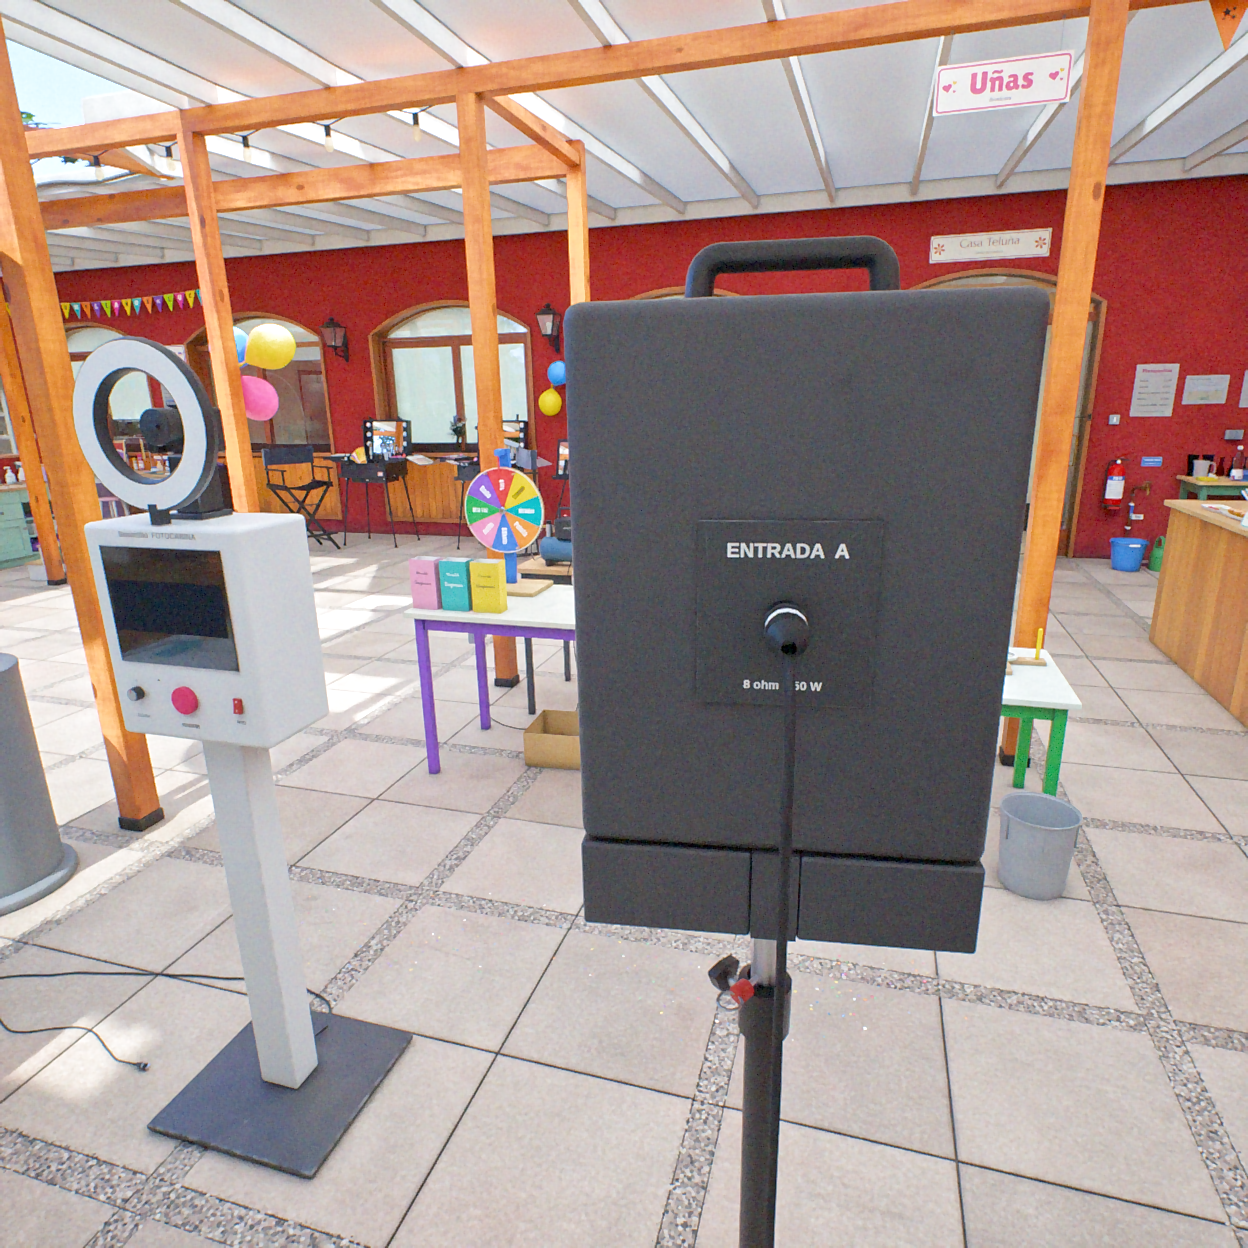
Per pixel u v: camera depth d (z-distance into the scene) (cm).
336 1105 181.8
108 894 266.0
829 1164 168.2
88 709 429.6
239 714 150.3
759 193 753.4
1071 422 303.5
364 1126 179.0
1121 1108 180.0
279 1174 168.2
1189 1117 177.5
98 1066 196.7
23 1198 164.2
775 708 56.1
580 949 235.2
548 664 488.7
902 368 48.8
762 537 52.6
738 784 58.2
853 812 57.4
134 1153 173.6
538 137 447.3
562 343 858.1
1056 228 703.8
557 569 382.6
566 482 899.6
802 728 56.2
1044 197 700.3
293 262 923.0
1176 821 298.7
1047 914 247.1
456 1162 170.2
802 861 59.2
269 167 544.4
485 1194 163.2
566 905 255.7
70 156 496.7
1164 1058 193.4
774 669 55.0
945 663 53.4
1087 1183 163.1
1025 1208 158.4
